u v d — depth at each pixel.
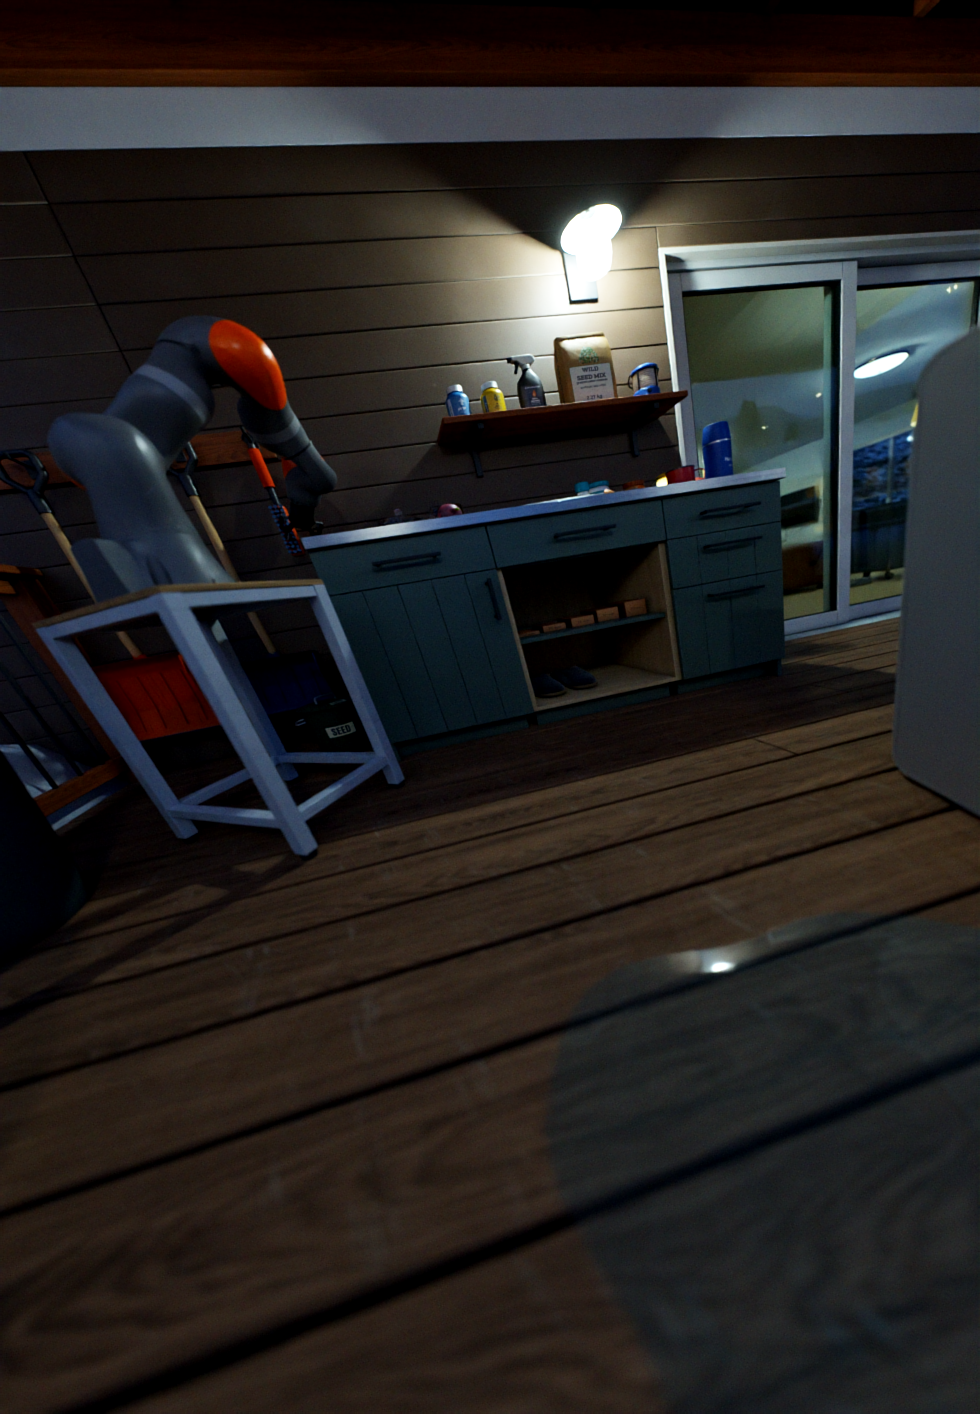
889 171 1.668
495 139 1.405
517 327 1.578
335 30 1.233
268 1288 0.319
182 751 1.800
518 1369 0.268
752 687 1.538
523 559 1.276
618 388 1.710
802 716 1.202
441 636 1.297
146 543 0.833
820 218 1.672
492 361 1.597
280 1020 0.540
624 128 1.464
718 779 0.940
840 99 1.563
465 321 1.540
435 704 1.359
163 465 0.860
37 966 0.722
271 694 1.749
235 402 1.479
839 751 0.969
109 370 1.389
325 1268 0.324
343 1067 0.469
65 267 1.298
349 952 0.632
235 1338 0.299
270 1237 0.346
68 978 0.680
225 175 1.306
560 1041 0.457
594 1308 0.285
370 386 1.543
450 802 1.056
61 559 1.515
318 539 1.131
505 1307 0.292
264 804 1.252
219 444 1.491
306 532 1.643
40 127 1.203
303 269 1.408
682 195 1.556
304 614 1.731
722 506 1.350
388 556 1.198
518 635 1.366
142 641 1.644
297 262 1.400
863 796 0.788
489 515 1.199
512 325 1.573
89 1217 0.379
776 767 0.948
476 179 1.427
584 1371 0.263
